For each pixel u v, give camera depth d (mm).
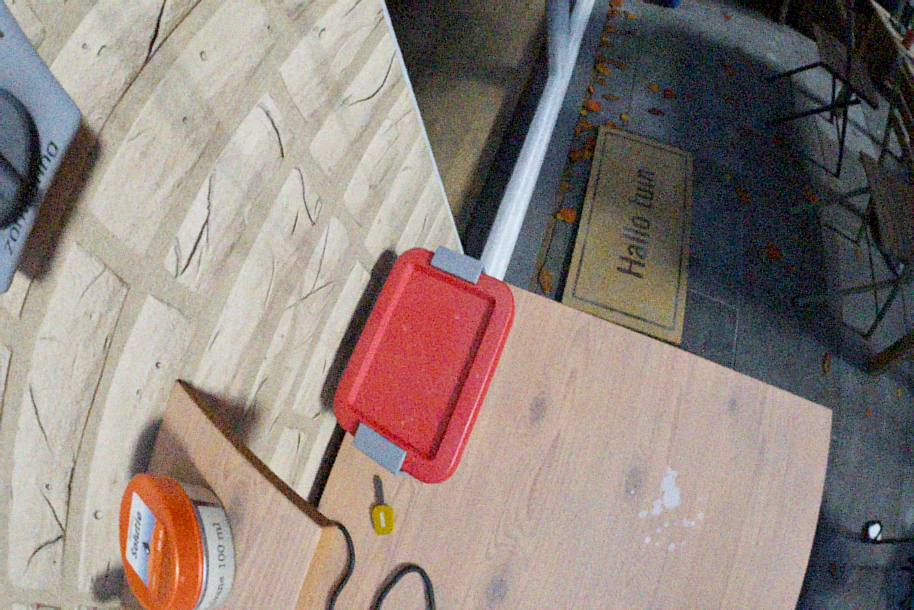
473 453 353
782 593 221
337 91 285
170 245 180
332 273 344
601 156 1480
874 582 543
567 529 309
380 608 304
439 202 529
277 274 275
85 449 128
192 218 190
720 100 1520
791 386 993
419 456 303
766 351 1066
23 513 72
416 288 370
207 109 179
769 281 1153
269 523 152
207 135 184
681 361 345
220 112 188
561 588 288
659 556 279
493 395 372
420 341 348
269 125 229
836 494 783
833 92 1219
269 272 266
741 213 1284
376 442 308
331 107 285
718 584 251
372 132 347
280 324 293
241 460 167
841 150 1117
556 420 351
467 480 344
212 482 164
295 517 151
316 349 347
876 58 1248
